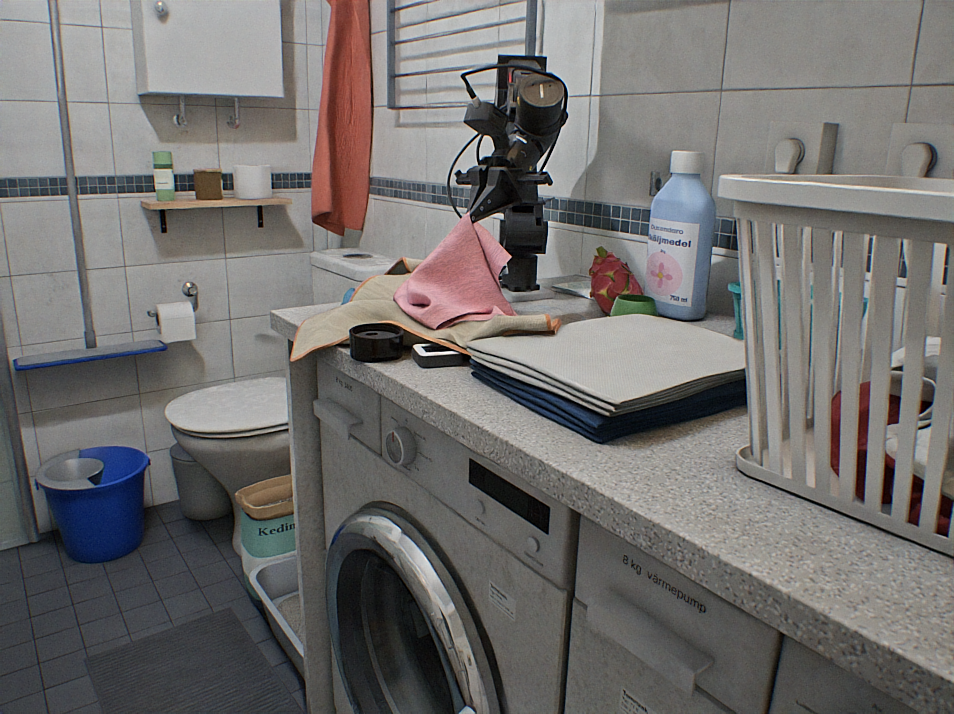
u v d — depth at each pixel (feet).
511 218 3.878
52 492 6.210
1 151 6.017
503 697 2.826
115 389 7.071
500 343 2.581
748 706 1.788
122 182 6.653
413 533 3.072
